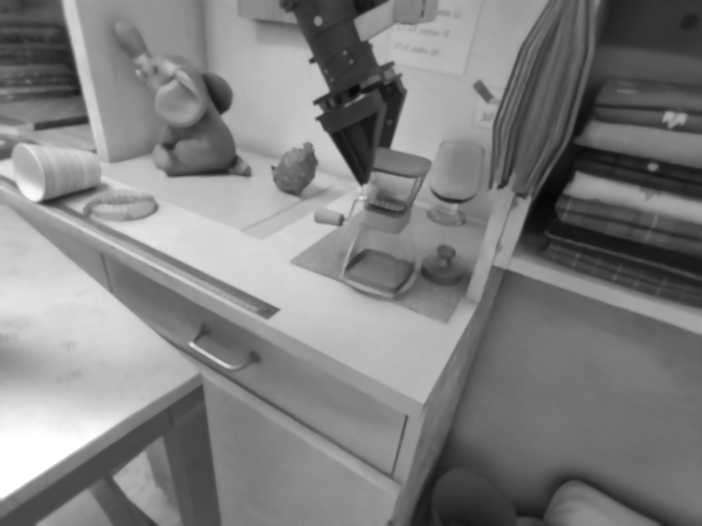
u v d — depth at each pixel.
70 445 0.282
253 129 0.999
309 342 0.448
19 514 0.265
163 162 0.805
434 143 0.780
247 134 1.016
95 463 0.298
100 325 0.386
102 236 0.601
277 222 0.694
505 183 0.428
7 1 1.254
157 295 0.633
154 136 0.933
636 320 0.728
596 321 0.765
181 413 0.349
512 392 0.927
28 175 0.692
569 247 0.463
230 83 0.978
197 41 0.946
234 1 0.881
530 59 0.352
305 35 0.432
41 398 0.312
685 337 0.698
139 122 0.890
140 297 0.665
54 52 1.205
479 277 0.524
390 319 0.495
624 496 0.885
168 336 0.670
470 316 0.515
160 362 0.354
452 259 0.592
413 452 0.471
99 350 0.359
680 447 0.779
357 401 0.483
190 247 0.598
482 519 0.940
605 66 0.601
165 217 0.673
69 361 0.346
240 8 0.839
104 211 0.636
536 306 0.814
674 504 0.832
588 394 0.833
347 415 0.504
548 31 0.339
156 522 0.982
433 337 0.473
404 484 0.504
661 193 0.408
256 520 0.746
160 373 0.343
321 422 0.540
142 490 1.043
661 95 0.376
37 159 0.632
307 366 0.506
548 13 0.340
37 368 0.336
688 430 0.758
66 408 0.307
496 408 0.969
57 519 0.683
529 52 0.351
